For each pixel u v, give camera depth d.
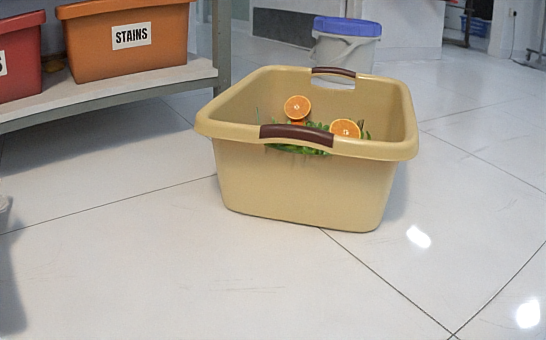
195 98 1.424
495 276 0.604
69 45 0.882
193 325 0.519
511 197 0.846
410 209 0.797
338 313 0.548
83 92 0.862
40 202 0.774
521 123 1.367
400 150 0.593
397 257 0.660
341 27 1.517
